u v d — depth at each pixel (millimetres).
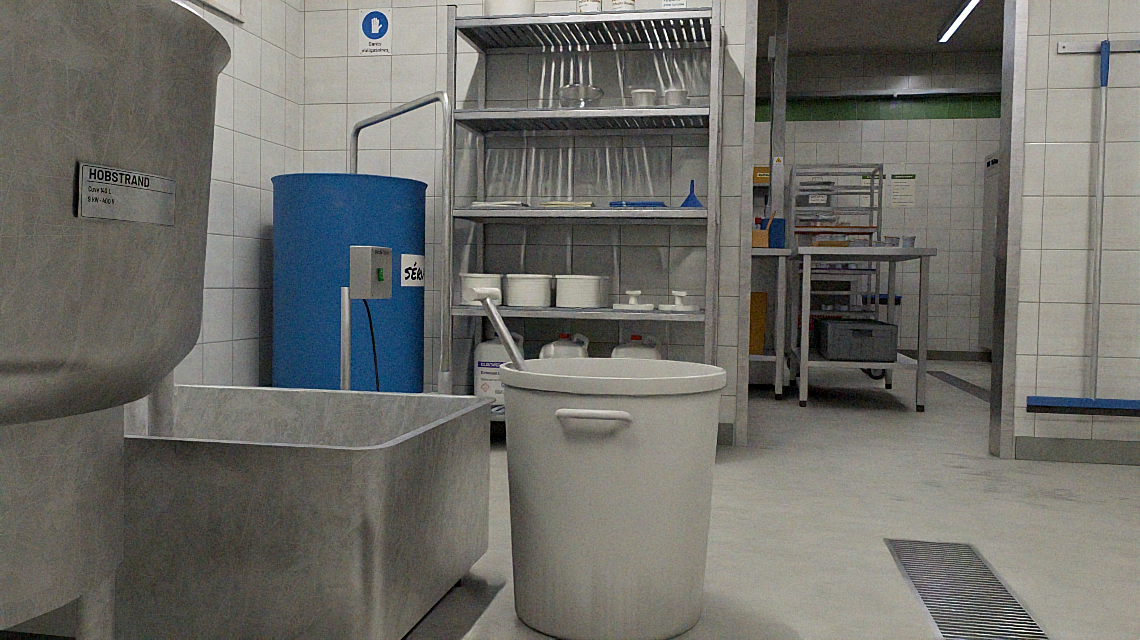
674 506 1635
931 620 1791
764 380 5809
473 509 1872
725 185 3701
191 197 1012
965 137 8389
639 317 3333
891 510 2678
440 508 1665
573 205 3506
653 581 1631
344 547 1380
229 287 3523
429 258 3945
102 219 857
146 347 940
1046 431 3509
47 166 806
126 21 869
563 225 3831
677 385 1600
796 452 3596
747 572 2072
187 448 1424
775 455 3524
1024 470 3314
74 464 963
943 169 8434
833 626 1750
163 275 958
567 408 1604
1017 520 2587
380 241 3400
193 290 1045
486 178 3885
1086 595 1955
